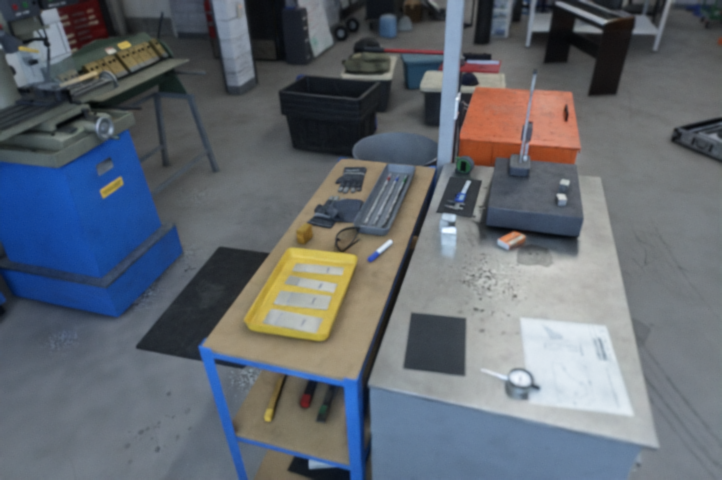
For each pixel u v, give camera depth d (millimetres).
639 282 2759
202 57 7196
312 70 6448
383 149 2991
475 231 1694
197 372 2334
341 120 4021
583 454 1116
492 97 2651
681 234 3126
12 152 2245
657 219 3277
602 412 1090
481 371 1195
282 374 1680
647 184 3668
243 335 1350
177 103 5546
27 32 2180
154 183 3952
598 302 1381
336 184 2051
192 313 2660
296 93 4055
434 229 1712
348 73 4963
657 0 7623
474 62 3011
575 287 1437
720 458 1896
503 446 1181
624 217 3310
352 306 1432
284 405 1601
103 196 2527
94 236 2506
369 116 4222
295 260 1618
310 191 3755
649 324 2491
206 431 2070
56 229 2500
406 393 1153
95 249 2524
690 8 8636
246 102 5494
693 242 3052
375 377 1191
